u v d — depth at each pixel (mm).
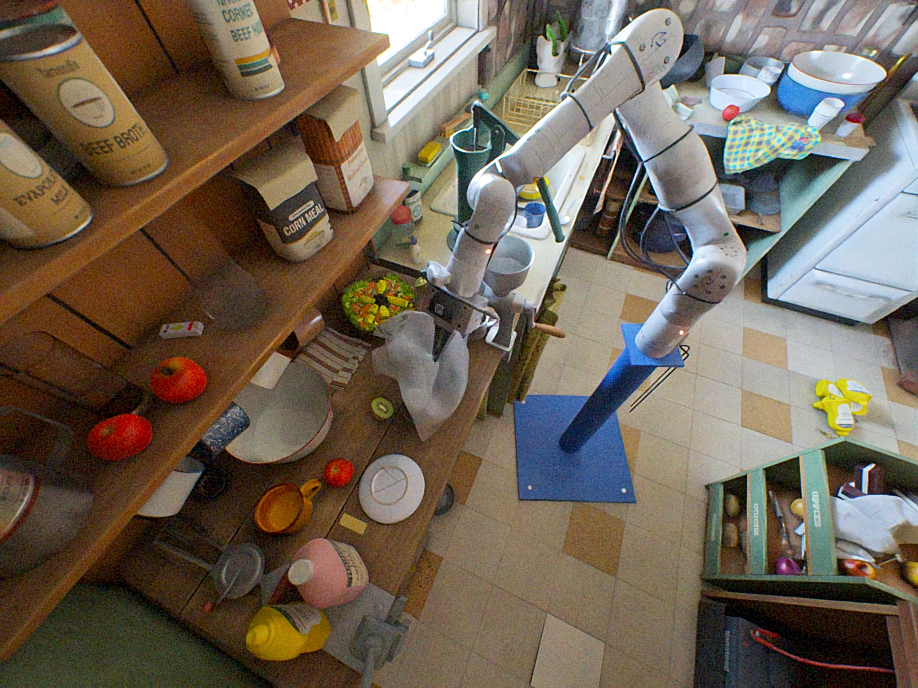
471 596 1424
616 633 1358
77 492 465
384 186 857
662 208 700
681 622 1375
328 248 742
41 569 440
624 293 2268
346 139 699
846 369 1957
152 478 495
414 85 1120
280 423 891
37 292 324
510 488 1641
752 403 1855
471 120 1402
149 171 390
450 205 1404
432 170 1240
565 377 1948
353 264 1139
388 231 1219
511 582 1447
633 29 523
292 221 653
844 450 1073
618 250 2358
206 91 509
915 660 716
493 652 1332
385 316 1003
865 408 1743
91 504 477
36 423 535
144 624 644
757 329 2106
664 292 2269
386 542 750
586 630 1364
